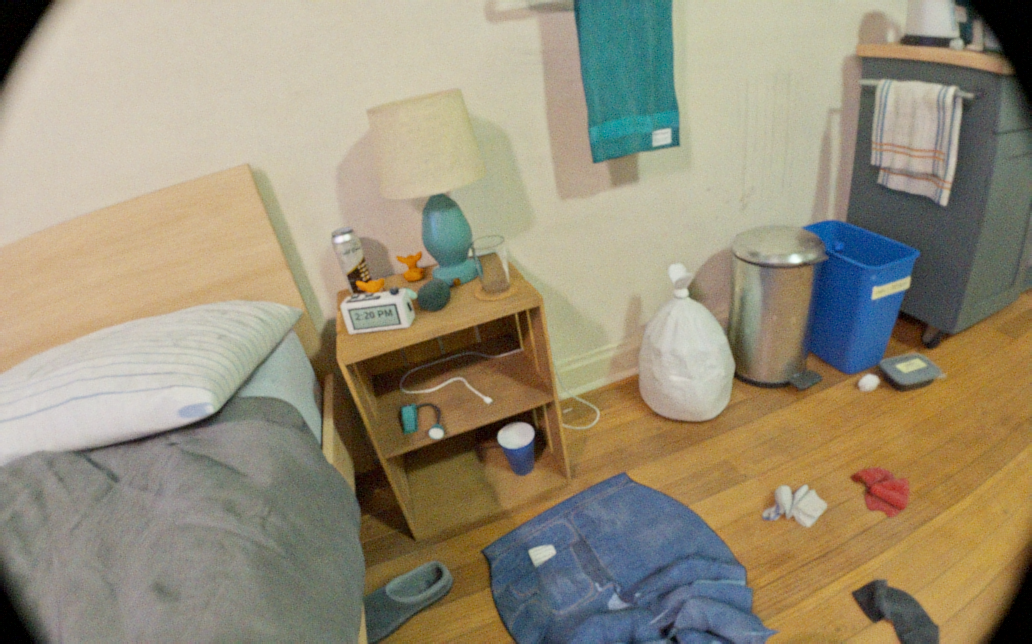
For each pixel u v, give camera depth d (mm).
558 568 1065
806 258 1230
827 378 1439
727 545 1046
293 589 531
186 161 995
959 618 783
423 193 934
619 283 1482
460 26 1043
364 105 1059
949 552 904
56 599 428
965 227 1187
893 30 1366
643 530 1117
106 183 959
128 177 969
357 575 654
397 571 1138
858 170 1469
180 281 1052
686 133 1324
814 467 1176
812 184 1539
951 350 1427
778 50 1289
